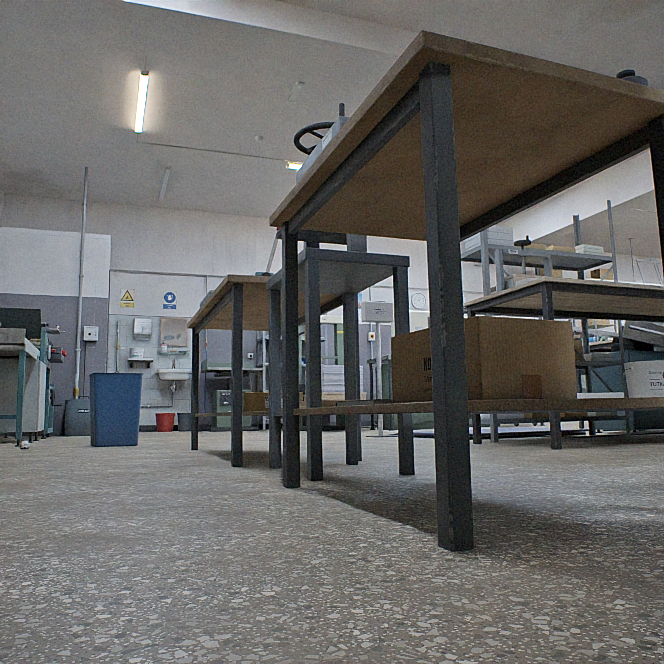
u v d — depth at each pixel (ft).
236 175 25.480
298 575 2.465
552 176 4.775
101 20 13.926
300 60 15.805
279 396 7.661
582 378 34.286
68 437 20.417
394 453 9.962
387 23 15.571
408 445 6.459
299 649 1.672
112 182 25.898
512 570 2.465
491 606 2.011
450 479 2.870
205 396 28.733
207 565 2.649
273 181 26.226
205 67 17.431
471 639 1.718
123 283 28.120
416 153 4.329
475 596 2.127
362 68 16.230
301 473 6.826
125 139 21.885
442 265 3.016
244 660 1.598
